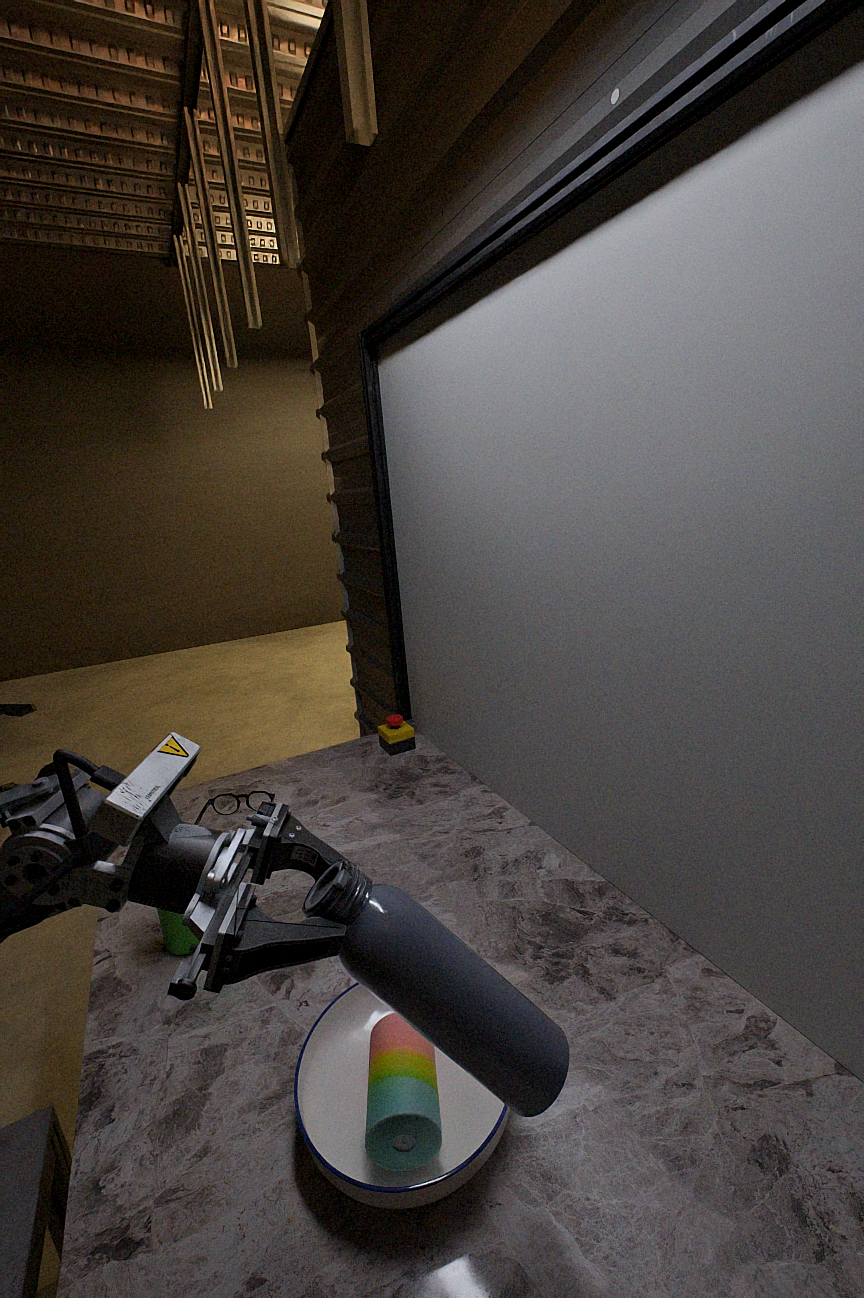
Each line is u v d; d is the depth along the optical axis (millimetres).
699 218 533
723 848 649
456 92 1007
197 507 5230
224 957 327
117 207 3920
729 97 487
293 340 5290
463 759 1221
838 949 552
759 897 620
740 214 500
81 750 3294
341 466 1979
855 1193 476
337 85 1430
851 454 459
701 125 515
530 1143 528
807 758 541
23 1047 1475
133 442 4898
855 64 412
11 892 355
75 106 2894
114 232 4198
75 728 3643
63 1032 1506
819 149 440
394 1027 561
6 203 3721
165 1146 551
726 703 608
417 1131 488
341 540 2083
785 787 566
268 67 1784
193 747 404
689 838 692
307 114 1598
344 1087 579
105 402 4749
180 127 3055
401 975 374
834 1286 425
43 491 4692
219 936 323
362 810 1096
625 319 627
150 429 4933
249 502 5422
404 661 1401
